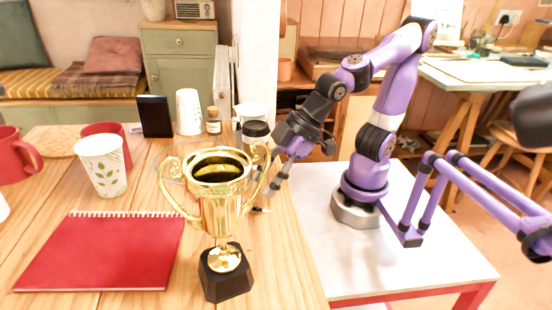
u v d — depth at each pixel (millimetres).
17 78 1890
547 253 300
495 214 359
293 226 566
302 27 1745
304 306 435
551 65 1611
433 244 720
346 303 617
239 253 450
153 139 808
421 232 617
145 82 1993
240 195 368
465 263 678
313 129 510
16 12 1875
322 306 436
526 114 254
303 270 486
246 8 789
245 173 341
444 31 1637
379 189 724
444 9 1617
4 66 1949
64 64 2145
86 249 484
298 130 507
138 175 672
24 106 1799
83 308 416
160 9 1826
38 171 633
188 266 481
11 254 483
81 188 626
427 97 2124
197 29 1842
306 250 520
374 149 660
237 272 431
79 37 2070
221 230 379
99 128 670
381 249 699
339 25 1771
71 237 502
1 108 1785
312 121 514
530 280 1412
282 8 1039
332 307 617
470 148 1922
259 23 813
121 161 586
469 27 1898
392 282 627
